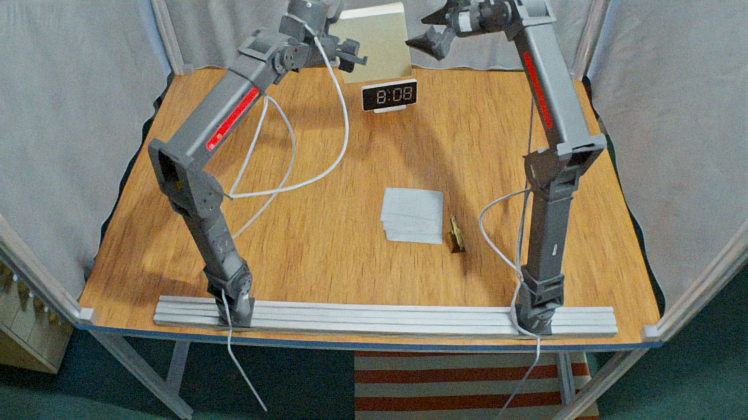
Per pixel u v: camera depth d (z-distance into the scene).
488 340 1.038
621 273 1.128
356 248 1.188
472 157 1.364
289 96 1.536
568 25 1.484
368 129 1.438
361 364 1.812
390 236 1.202
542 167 0.771
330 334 1.046
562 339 1.033
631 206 1.235
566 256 1.162
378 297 1.107
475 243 1.191
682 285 1.005
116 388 1.752
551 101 0.733
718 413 1.629
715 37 0.866
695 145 0.962
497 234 1.206
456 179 1.316
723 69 0.854
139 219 1.251
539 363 1.794
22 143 0.902
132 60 1.351
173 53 1.562
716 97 0.882
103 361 1.818
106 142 1.256
